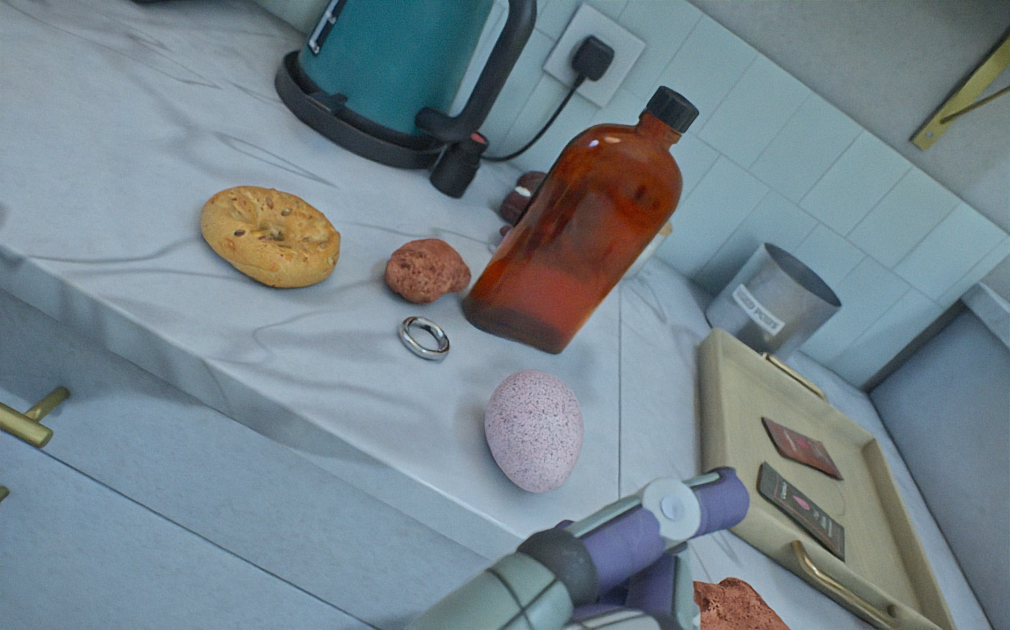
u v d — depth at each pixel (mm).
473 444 408
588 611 150
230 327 373
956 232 782
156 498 429
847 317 855
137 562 465
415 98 614
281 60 694
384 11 570
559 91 777
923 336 862
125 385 385
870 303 841
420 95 614
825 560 471
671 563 179
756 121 759
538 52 759
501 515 376
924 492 738
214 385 353
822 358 888
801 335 732
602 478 451
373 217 550
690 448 543
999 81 708
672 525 170
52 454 424
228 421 385
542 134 778
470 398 440
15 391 402
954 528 680
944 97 724
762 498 530
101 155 424
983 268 797
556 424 374
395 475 364
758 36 725
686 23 721
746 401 654
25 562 489
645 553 165
